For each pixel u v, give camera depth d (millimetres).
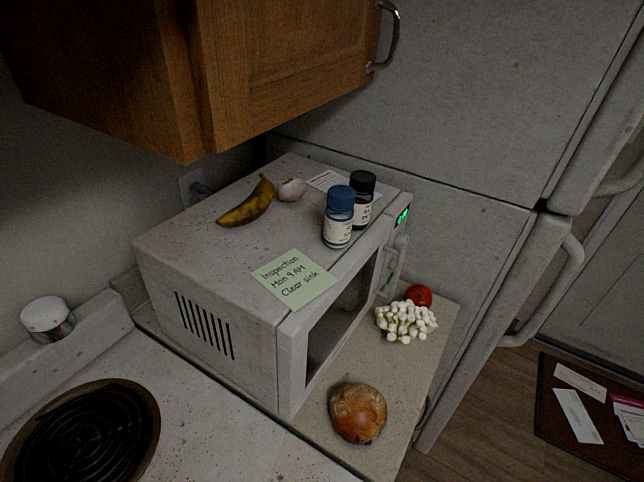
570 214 636
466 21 566
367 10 542
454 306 844
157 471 544
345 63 542
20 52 426
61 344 606
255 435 592
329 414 627
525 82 568
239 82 366
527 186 647
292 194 657
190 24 306
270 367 529
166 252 555
